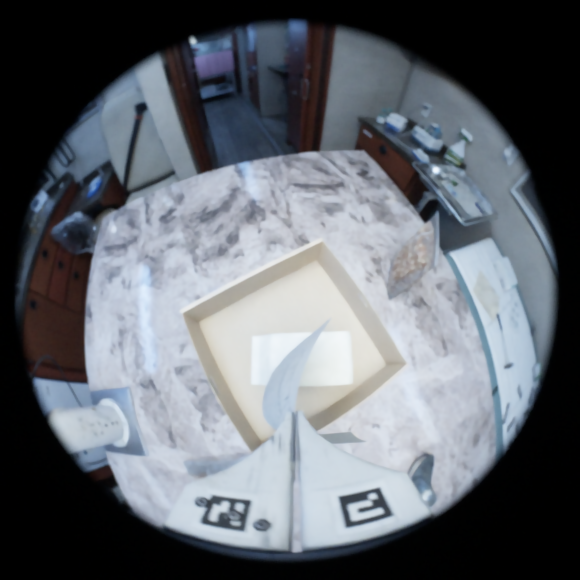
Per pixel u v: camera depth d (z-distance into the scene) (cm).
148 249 47.5
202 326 39.6
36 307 51.7
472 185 63.0
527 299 54.0
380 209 53.3
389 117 79.2
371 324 36.1
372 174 60.1
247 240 48.1
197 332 35.8
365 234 49.5
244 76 264.6
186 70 69.6
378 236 49.4
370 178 59.0
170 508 22.1
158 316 40.7
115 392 32.3
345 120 104.0
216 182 57.0
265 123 243.3
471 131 53.1
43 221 60.4
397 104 89.8
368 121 87.5
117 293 42.6
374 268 45.8
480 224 78.9
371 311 34.3
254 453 6.4
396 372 29.2
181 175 96.9
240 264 45.7
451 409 32.3
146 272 44.9
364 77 69.8
